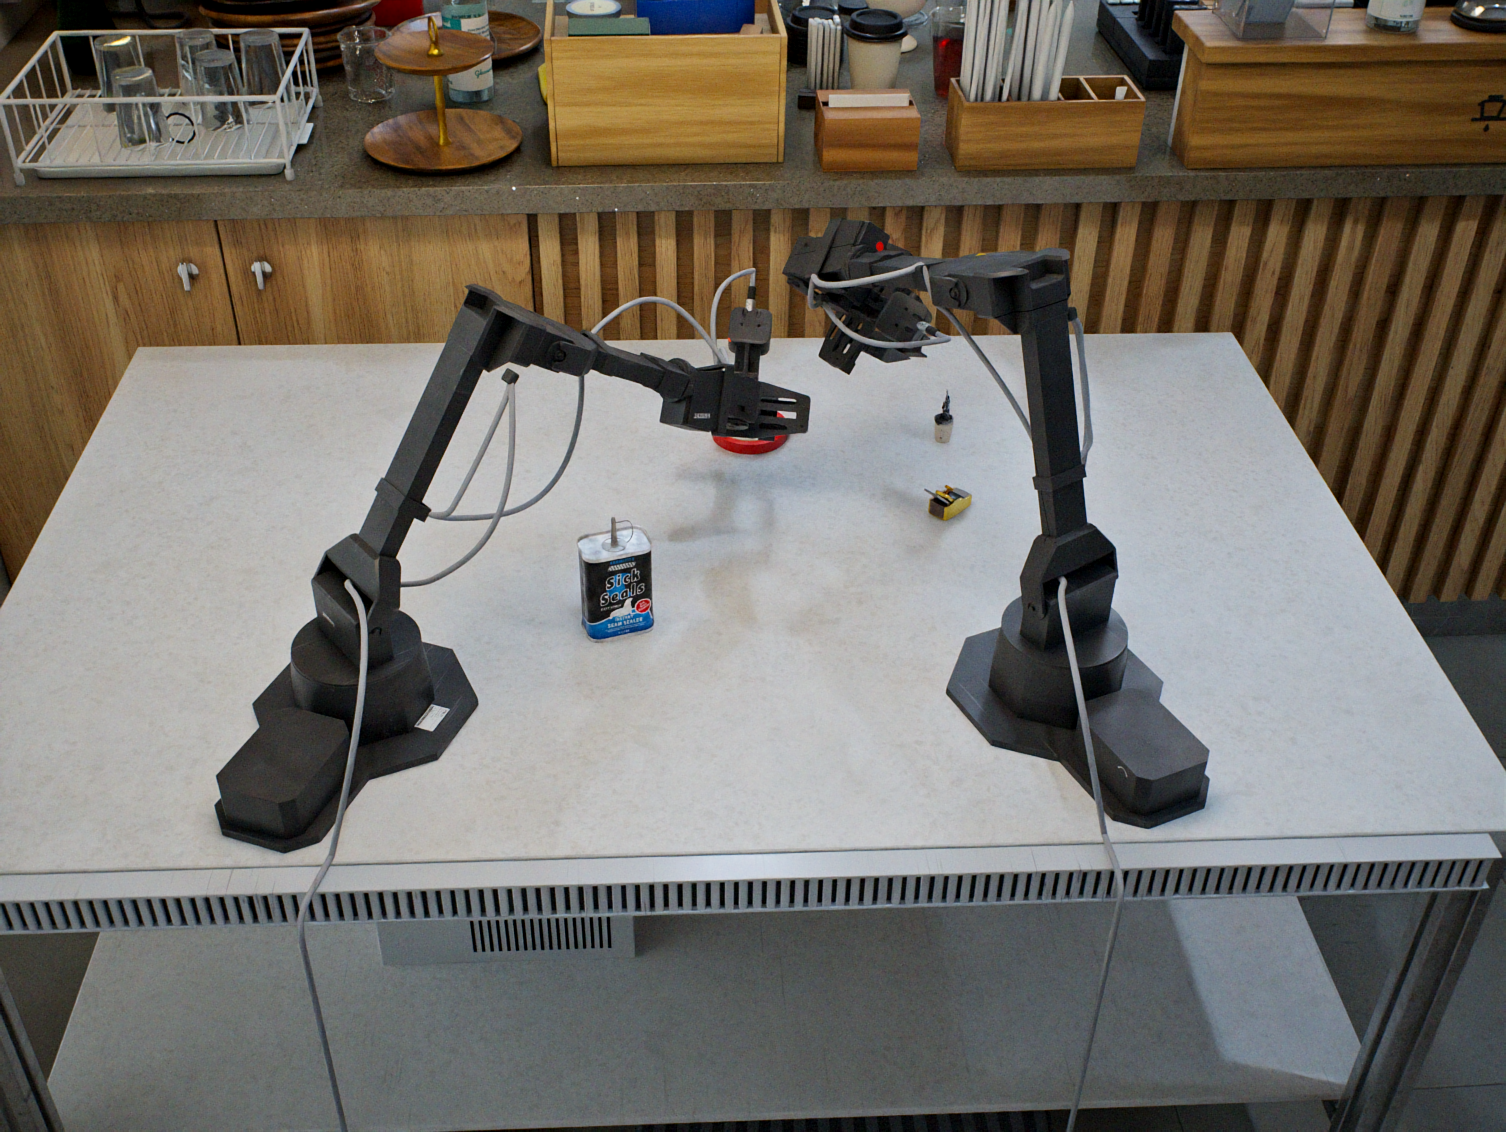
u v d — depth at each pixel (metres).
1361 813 1.485
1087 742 1.397
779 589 1.752
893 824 1.467
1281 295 2.398
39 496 2.422
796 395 1.823
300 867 1.420
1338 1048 1.842
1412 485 2.602
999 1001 1.890
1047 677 1.534
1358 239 2.328
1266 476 1.947
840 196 2.187
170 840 1.441
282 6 2.441
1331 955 2.252
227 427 2.011
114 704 1.588
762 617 1.712
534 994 1.891
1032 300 1.423
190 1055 1.817
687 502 1.887
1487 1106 2.055
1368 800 1.499
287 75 2.151
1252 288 2.377
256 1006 1.872
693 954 1.942
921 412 2.059
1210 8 2.705
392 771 1.512
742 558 1.798
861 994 1.896
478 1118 1.755
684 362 1.638
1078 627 1.554
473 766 1.522
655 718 1.580
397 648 1.533
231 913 1.410
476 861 1.429
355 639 1.484
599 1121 1.756
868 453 1.979
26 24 2.661
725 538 1.829
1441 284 2.382
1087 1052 1.540
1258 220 2.322
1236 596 1.751
